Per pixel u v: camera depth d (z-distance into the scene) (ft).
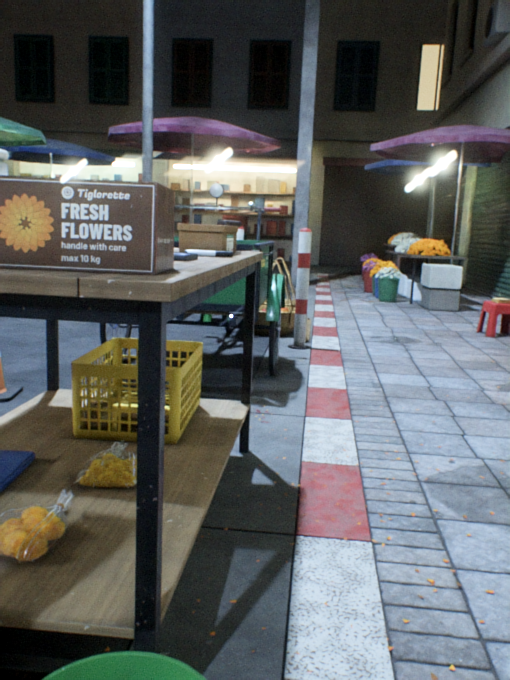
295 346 15.655
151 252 3.426
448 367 14.168
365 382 12.383
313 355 14.803
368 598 5.030
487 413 10.552
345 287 33.756
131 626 3.508
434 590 5.188
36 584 3.875
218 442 6.551
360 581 5.268
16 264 3.444
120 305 3.183
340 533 6.088
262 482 7.231
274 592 5.056
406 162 34.089
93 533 4.530
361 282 38.017
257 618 4.712
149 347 3.198
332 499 6.852
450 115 44.314
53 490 5.222
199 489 5.359
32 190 3.380
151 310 3.165
